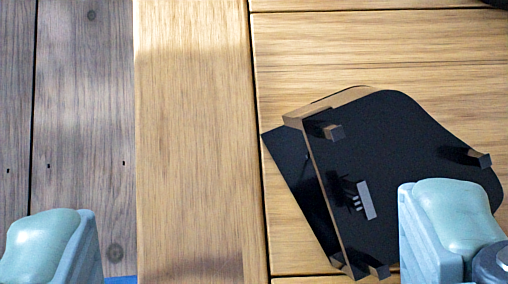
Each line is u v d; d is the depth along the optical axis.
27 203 1.398
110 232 1.385
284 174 0.606
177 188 0.600
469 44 0.660
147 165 0.605
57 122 1.459
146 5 0.659
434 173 0.555
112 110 1.473
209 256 0.581
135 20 0.654
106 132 1.456
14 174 1.417
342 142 0.536
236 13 0.660
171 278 0.573
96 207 1.401
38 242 0.151
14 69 1.496
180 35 0.650
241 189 0.602
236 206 0.596
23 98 1.474
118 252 1.372
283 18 0.661
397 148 0.546
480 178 0.564
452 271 0.137
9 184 1.410
